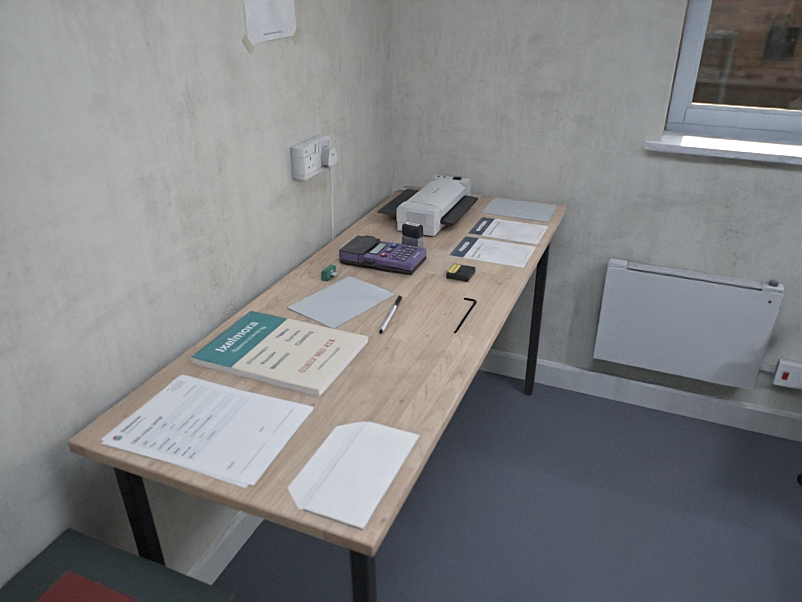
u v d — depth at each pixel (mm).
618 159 2025
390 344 1363
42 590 1089
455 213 1955
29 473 1120
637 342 2197
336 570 1739
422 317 1465
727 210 1968
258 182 1593
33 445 1117
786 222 1920
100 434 1109
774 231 1944
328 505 959
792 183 1867
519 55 2000
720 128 2065
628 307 2153
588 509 1928
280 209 1707
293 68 1644
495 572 1732
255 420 1139
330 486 994
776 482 2025
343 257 1707
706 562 1759
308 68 1709
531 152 2122
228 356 1298
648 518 1897
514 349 2491
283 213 1724
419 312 1485
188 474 1023
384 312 1486
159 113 1248
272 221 1682
